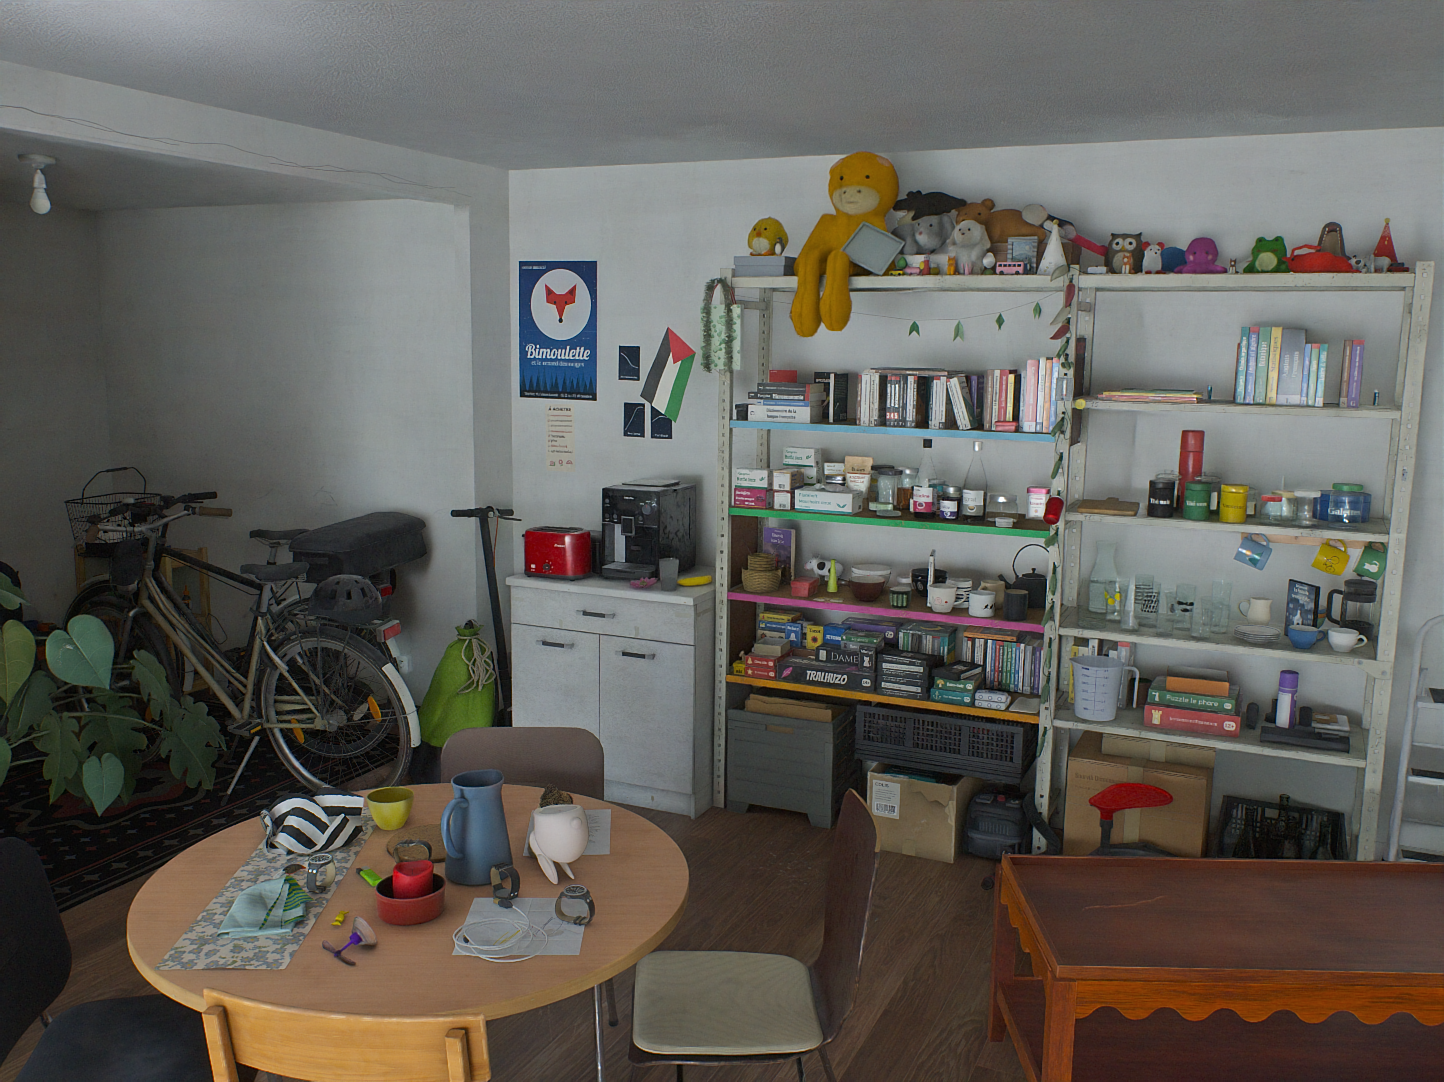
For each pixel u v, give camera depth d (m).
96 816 4.694
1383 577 4.144
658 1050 2.397
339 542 4.992
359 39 3.078
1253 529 3.946
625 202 5.328
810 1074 3.127
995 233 4.291
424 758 4.939
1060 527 4.189
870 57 3.196
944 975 3.622
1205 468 4.531
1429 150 4.111
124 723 3.256
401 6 2.759
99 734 3.176
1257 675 4.558
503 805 2.780
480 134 4.537
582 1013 3.392
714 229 5.179
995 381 4.288
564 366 5.561
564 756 3.157
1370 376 4.273
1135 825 4.213
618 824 2.784
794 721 4.677
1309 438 4.377
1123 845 4.136
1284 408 3.860
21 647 2.988
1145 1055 2.925
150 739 5.578
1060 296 4.653
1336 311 4.288
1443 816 4.373
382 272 5.540
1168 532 4.614
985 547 4.902
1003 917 3.209
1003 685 4.607
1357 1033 3.031
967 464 4.885
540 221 5.509
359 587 4.529
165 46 3.186
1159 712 4.196
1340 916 2.943
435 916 2.320
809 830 4.670
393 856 2.590
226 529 6.138
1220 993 2.641
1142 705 4.431
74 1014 2.499
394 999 2.043
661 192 5.253
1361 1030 3.044
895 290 4.707
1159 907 2.977
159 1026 2.447
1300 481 4.409
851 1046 3.253
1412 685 4.010
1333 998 2.640
